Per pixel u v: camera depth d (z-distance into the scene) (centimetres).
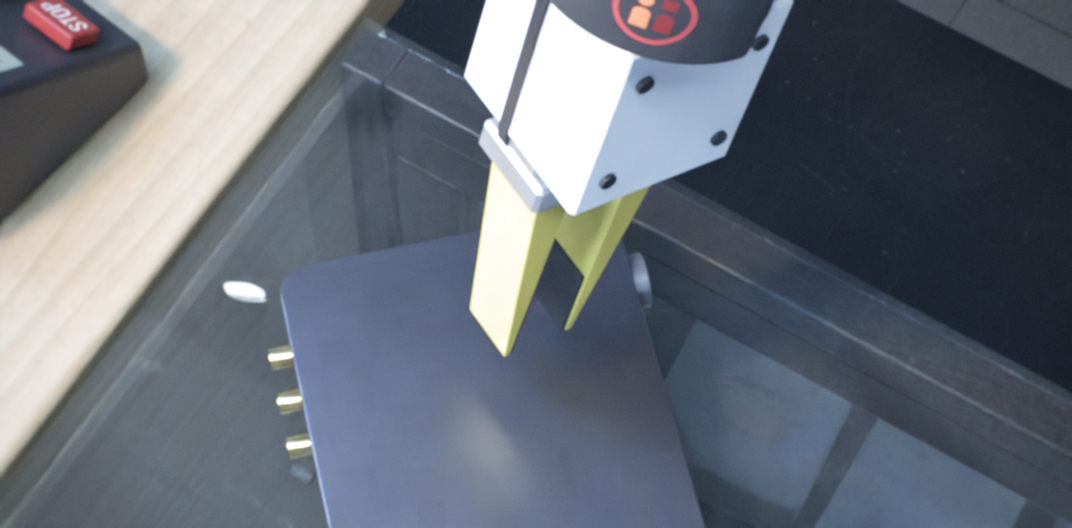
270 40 93.4
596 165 66.9
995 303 195.1
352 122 97.9
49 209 89.4
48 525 91.2
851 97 204.4
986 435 89.0
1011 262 197.0
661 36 59.1
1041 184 200.8
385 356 83.0
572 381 82.8
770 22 66.2
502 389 82.6
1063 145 202.8
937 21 208.6
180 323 93.6
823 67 205.8
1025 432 87.1
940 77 205.8
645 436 81.9
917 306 194.7
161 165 90.5
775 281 89.8
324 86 95.1
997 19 209.3
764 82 204.9
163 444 99.0
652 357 83.4
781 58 206.1
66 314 87.2
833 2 209.2
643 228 90.9
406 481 80.8
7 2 87.9
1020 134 203.2
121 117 91.4
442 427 81.8
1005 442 88.6
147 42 93.2
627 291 84.6
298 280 84.4
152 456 98.5
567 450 81.5
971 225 198.6
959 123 203.5
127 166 90.4
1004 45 208.0
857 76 205.5
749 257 90.3
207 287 94.3
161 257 88.7
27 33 86.6
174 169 90.4
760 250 90.4
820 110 203.7
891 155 201.7
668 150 69.0
